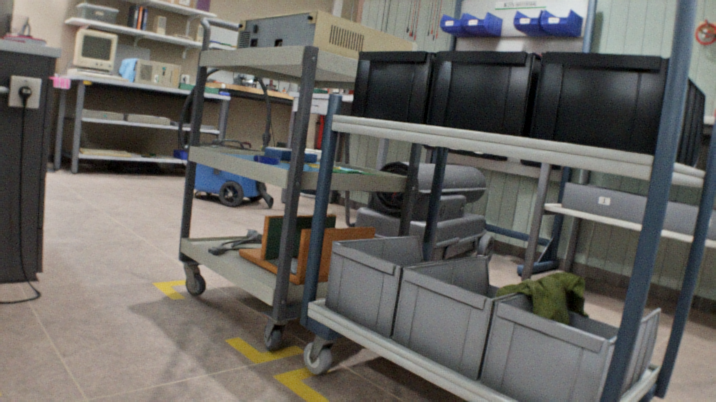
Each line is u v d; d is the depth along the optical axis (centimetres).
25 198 143.6
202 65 151.8
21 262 140.5
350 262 115.2
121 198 304.9
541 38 279.7
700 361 159.8
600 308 212.4
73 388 97.1
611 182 261.8
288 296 128.6
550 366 81.8
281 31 131.1
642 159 68.4
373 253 129.3
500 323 88.5
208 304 157.3
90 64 390.9
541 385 82.8
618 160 71.0
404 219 152.0
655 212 67.2
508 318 86.4
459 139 90.3
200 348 126.5
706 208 97.2
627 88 73.4
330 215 160.3
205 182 333.1
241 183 328.9
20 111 138.1
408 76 103.8
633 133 72.9
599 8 264.8
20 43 133.9
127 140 460.4
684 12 63.9
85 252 187.9
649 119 71.2
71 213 246.1
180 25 473.7
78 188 315.9
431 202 147.4
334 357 133.7
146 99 465.5
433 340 98.8
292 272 137.9
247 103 543.0
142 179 394.2
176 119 490.6
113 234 220.3
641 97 71.9
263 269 144.6
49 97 143.3
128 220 251.1
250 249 156.1
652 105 70.8
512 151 83.0
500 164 298.6
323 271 138.9
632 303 69.2
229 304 160.2
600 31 264.9
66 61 408.1
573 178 276.8
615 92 74.7
